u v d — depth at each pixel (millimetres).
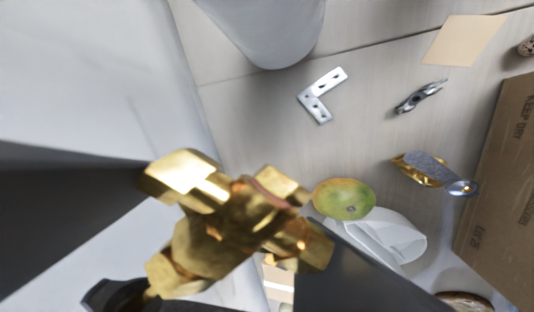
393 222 196
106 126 134
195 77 223
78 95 119
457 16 138
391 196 223
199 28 195
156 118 178
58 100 109
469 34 141
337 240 52
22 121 95
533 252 141
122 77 148
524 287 150
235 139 249
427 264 256
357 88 180
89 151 123
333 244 50
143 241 155
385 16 150
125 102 149
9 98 92
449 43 146
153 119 174
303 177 247
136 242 149
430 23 145
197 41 202
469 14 137
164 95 190
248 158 258
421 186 207
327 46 171
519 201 146
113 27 144
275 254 51
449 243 231
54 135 107
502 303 251
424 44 151
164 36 196
